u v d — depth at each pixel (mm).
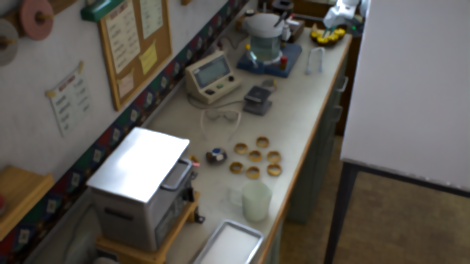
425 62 1365
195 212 1399
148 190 1112
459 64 1331
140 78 1638
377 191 2727
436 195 2699
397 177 1667
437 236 2473
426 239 2458
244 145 1677
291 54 2128
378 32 1364
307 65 2111
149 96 1752
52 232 1375
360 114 1551
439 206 2634
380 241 2450
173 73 1902
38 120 1210
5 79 1075
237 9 2455
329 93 1941
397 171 1643
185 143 1244
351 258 2370
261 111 1813
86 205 1471
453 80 1365
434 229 2509
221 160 1605
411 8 1290
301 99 1907
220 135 1733
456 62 1331
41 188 1074
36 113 1197
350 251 2403
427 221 2551
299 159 1630
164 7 1686
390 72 1424
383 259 2364
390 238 2465
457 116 1427
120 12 1429
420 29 1314
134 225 1160
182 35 1901
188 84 1904
